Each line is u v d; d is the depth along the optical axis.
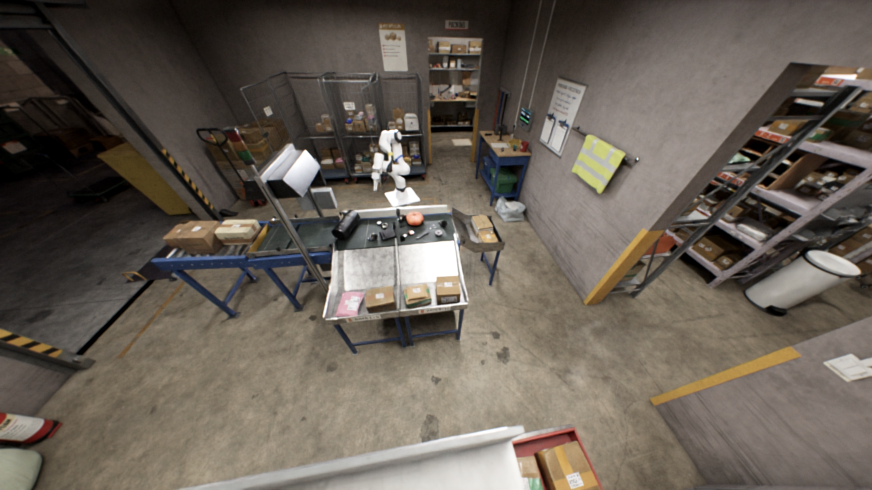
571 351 2.256
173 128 3.068
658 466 1.664
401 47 3.859
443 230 2.290
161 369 2.053
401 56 3.940
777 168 2.438
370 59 3.908
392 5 3.509
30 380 1.792
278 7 3.355
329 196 2.238
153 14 2.951
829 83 1.955
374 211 2.353
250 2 3.283
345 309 1.774
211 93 3.724
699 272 3.063
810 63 1.046
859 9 0.924
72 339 2.228
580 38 2.359
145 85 2.783
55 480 1.544
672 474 1.635
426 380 2.038
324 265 2.546
